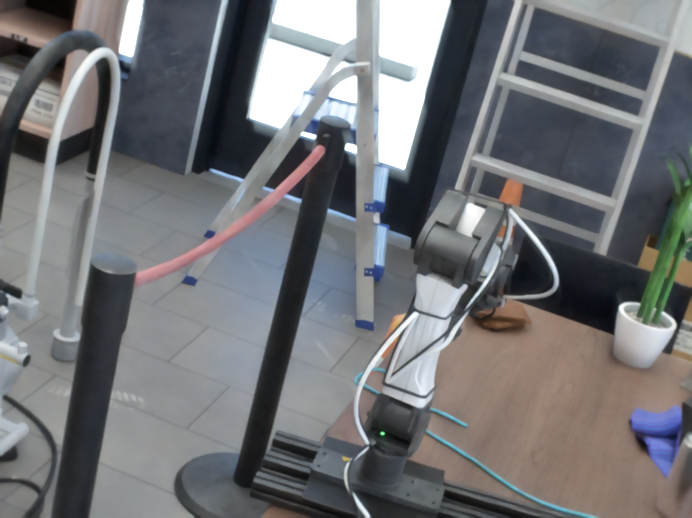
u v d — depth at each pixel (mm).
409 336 1863
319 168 2895
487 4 4668
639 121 4276
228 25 5082
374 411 1907
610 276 2993
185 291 4277
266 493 1900
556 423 2354
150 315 4058
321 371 3992
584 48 4605
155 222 4747
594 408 2447
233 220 4235
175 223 4783
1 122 2907
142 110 5230
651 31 4267
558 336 2722
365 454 1924
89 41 3116
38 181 4836
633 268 2978
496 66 4361
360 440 2133
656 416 2454
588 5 4566
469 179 4889
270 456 1970
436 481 1998
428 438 2193
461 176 4431
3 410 3346
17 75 4990
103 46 3199
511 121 4771
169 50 5114
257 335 4112
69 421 2023
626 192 4295
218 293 4325
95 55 3062
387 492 1917
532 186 4383
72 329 3636
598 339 2758
